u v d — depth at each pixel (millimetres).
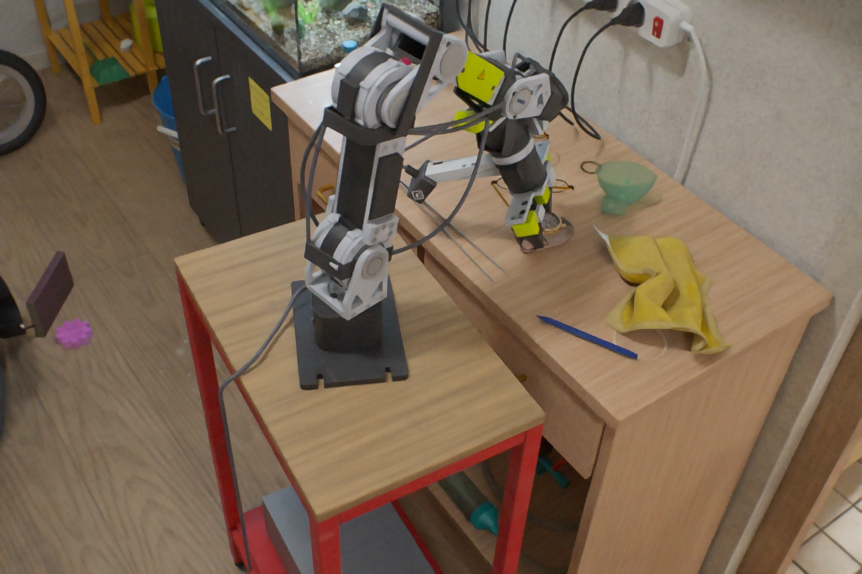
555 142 1517
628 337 1213
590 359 1182
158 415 2038
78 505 1869
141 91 2931
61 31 2910
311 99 1569
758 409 1442
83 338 2157
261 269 1271
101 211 2512
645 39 1422
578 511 1757
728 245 1356
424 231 1342
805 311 1268
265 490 1917
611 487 1270
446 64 993
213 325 1192
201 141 2159
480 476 1802
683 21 1326
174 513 1868
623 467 1253
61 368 2118
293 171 1676
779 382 1426
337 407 1109
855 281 1262
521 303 1248
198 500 1892
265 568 1623
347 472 1044
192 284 1243
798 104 1244
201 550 1813
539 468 1818
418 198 1279
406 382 1142
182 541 1824
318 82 1607
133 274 2346
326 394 1122
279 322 1183
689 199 1428
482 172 1246
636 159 1496
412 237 1397
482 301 1273
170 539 1826
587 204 1406
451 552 1838
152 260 2386
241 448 1988
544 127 1211
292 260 1287
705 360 1192
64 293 2257
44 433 1989
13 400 2047
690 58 1365
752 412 1434
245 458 1970
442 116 1553
